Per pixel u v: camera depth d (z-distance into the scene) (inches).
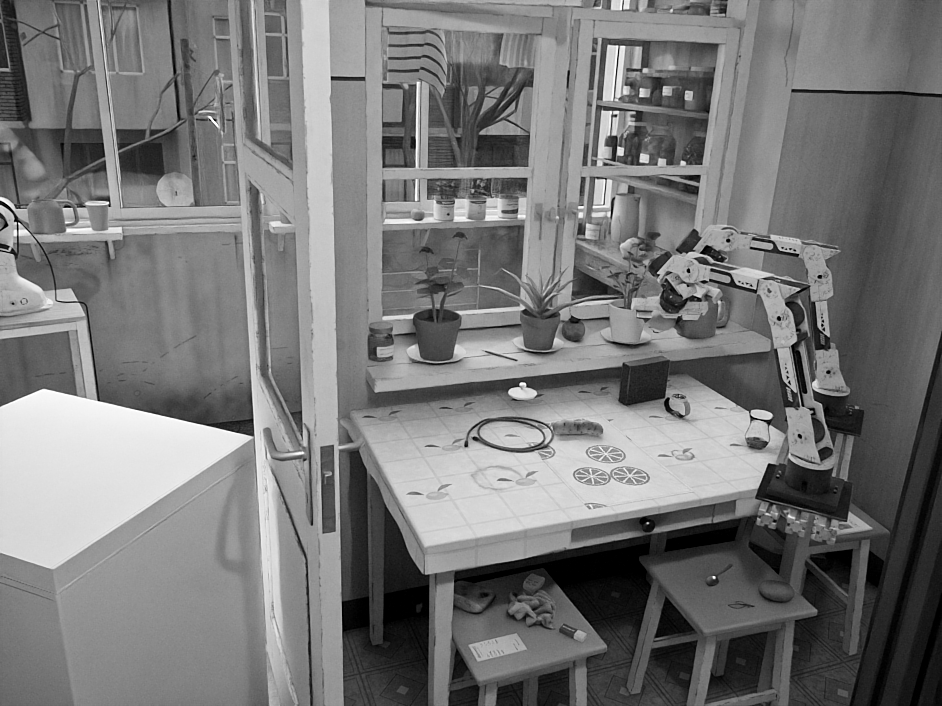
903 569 25.35
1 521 58.68
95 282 136.56
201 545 68.31
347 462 91.22
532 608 76.43
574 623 75.19
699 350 98.41
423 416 87.73
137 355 143.02
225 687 75.25
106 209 131.30
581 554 108.17
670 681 93.01
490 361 90.93
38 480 64.30
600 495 73.11
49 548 55.78
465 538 65.84
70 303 118.11
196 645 69.96
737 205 105.56
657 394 94.15
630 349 96.50
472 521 68.28
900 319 103.96
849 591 96.64
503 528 67.44
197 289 142.77
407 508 69.84
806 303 107.01
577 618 75.88
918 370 102.13
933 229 98.41
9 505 60.72
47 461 67.24
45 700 58.84
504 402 92.11
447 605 69.28
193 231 138.53
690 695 79.66
